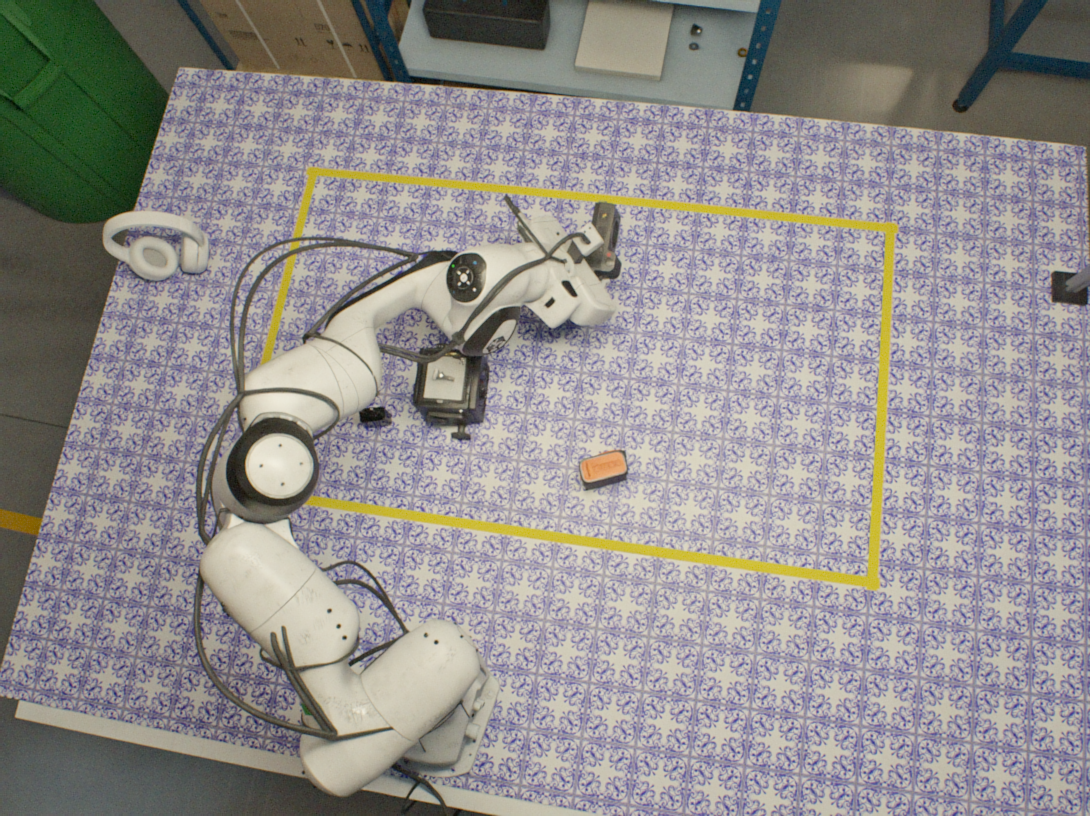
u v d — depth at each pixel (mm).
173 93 1598
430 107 1540
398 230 1478
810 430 1325
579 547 1307
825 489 1299
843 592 1257
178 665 1310
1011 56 2047
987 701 1200
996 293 1359
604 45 1846
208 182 1538
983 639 1223
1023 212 1392
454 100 1539
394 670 912
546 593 1293
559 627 1278
